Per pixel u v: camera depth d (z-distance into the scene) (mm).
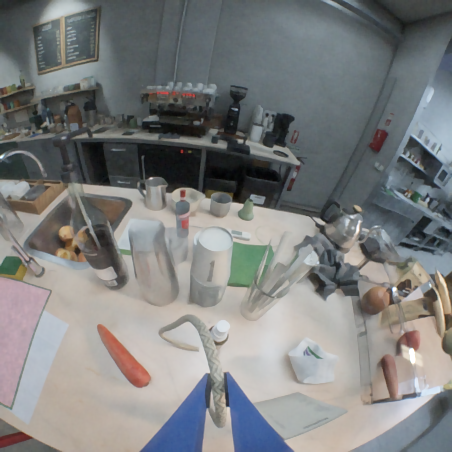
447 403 590
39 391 143
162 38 1191
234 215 644
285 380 287
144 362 267
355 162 2068
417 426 564
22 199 411
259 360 314
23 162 1470
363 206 1924
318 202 2755
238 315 382
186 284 414
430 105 1337
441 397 680
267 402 243
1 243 310
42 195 442
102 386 208
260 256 512
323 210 600
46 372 176
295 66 1442
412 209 1918
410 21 639
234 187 1740
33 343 200
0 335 165
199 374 275
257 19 1085
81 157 1594
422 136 1576
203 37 1230
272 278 248
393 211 1976
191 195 622
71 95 1447
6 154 169
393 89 1249
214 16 1057
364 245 636
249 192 1808
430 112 1408
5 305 213
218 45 1311
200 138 1499
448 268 2604
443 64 735
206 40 1256
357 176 2052
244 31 1194
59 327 251
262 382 280
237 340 339
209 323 356
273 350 333
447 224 2103
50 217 453
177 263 452
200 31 1177
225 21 1110
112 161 1500
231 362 303
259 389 269
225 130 1828
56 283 315
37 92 1157
